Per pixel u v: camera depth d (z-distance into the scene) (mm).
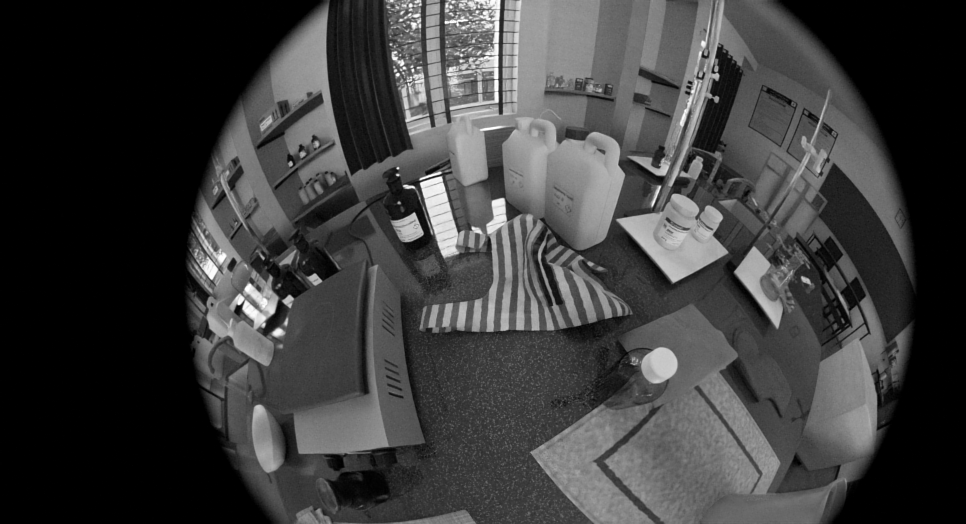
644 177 721
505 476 185
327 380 117
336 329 152
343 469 122
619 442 216
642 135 2552
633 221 457
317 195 1034
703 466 178
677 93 1620
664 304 356
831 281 886
